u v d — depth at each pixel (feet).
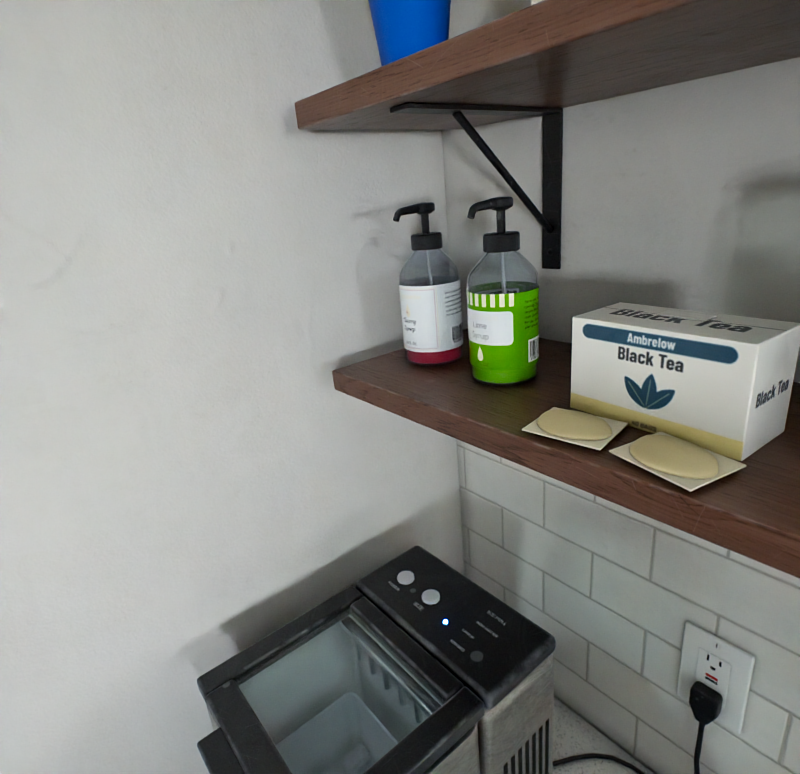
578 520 2.248
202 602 2.014
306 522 2.244
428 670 1.781
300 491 2.190
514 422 1.410
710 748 2.054
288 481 2.142
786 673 1.735
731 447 1.128
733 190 1.485
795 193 1.379
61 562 1.667
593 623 2.351
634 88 1.530
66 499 1.637
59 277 1.501
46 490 1.597
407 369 1.922
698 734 2.009
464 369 1.863
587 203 1.836
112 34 1.456
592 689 2.478
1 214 1.390
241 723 1.659
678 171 1.582
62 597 1.692
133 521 1.782
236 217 1.780
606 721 2.466
